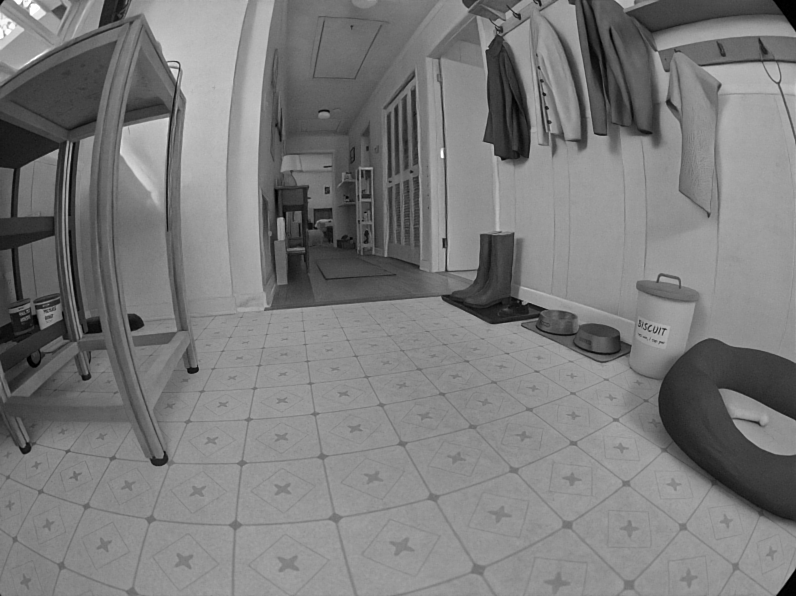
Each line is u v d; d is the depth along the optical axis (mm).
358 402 722
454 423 626
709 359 444
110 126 294
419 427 619
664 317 637
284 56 2626
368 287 2117
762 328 404
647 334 693
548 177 1303
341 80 3452
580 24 675
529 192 1455
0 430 273
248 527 343
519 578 255
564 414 609
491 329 1217
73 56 204
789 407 220
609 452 454
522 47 1209
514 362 905
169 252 737
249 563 280
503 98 1374
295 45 2444
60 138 461
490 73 1339
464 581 267
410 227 3267
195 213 1354
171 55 1068
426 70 2329
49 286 868
